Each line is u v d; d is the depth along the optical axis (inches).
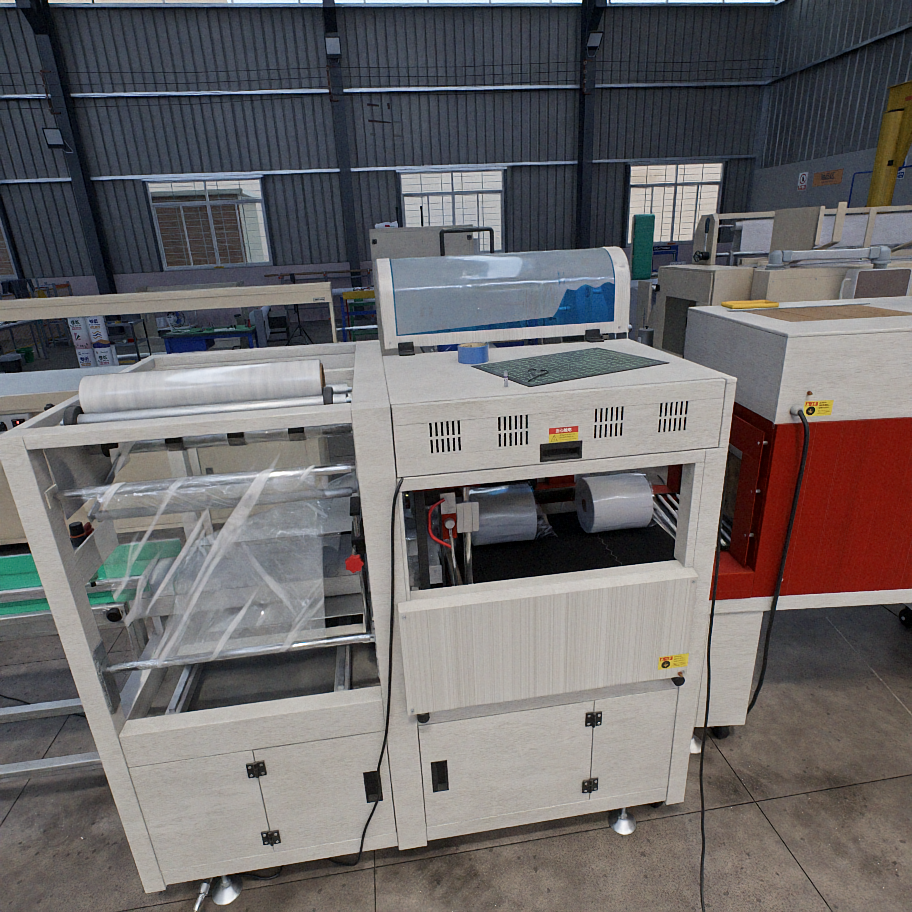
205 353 81.91
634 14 556.45
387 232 259.13
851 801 77.55
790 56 559.18
